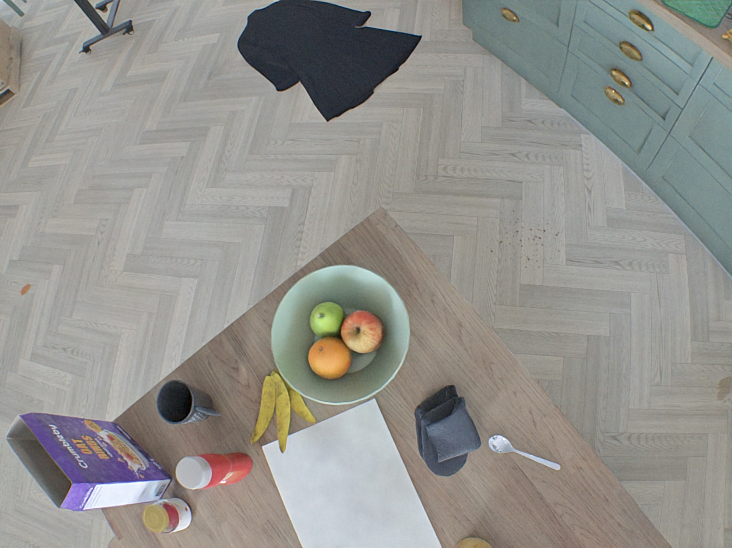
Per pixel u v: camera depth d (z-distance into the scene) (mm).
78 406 1938
